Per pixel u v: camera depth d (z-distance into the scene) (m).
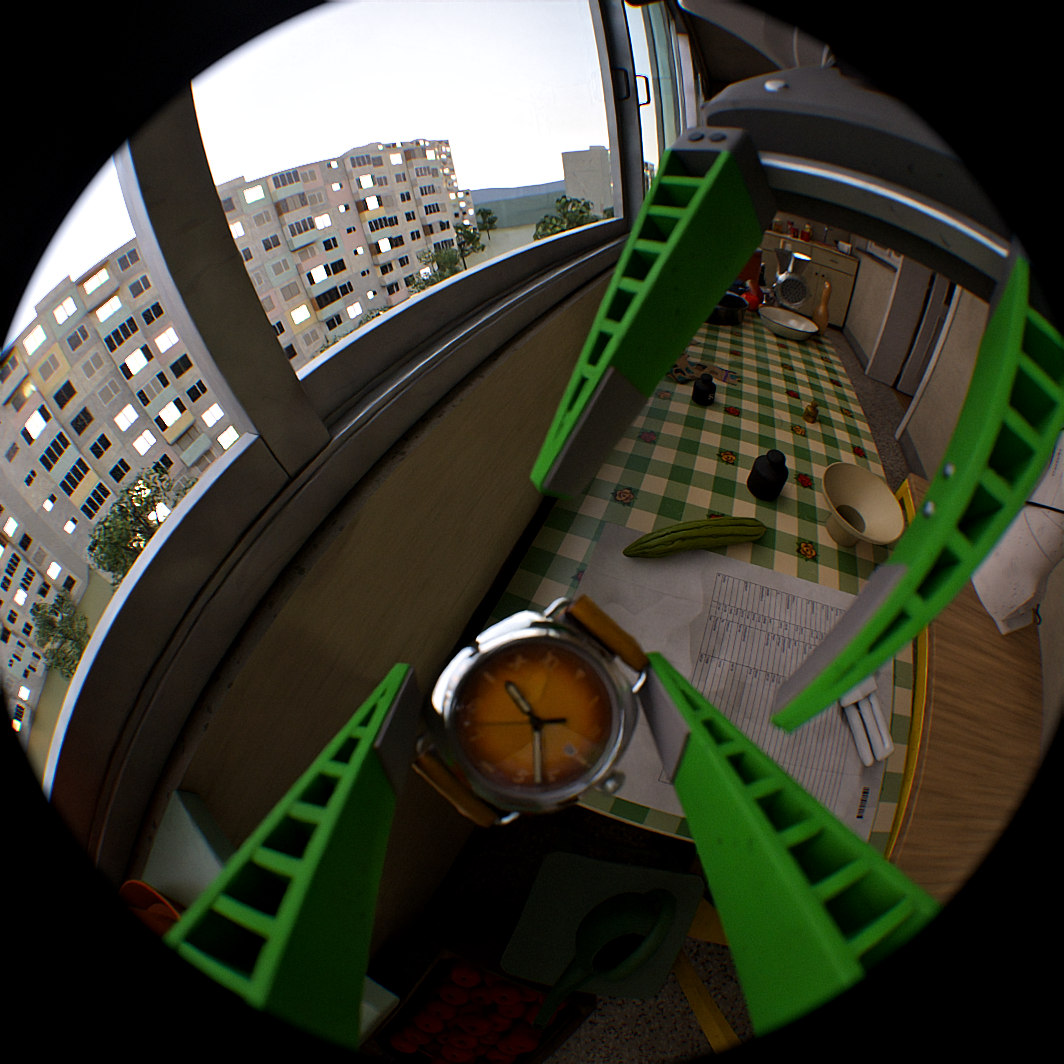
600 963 0.262
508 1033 0.218
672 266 0.058
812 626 0.328
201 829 0.087
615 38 0.260
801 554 0.388
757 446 0.518
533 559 0.440
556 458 0.076
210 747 0.128
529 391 0.380
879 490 0.358
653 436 0.556
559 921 0.364
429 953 0.511
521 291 0.375
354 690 0.249
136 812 0.075
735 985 0.310
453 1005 0.257
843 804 0.199
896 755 0.206
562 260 0.457
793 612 0.344
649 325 0.066
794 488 0.454
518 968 0.297
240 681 0.151
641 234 0.061
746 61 0.801
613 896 0.381
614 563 0.421
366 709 0.064
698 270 0.063
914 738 0.216
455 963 0.346
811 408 0.528
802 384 0.627
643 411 0.601
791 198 0.056
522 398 0.371
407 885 0.431
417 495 0.267
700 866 0.555
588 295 0.445
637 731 0.300
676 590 0.387
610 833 0.755
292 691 0.190
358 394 0.247
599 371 0.068
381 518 0.238
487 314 0.332
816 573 0.368
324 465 0.204
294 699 0.192
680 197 0.057
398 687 0.074
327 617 0.211
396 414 0.247
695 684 0.319
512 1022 0.240
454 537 0.331
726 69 1.050
